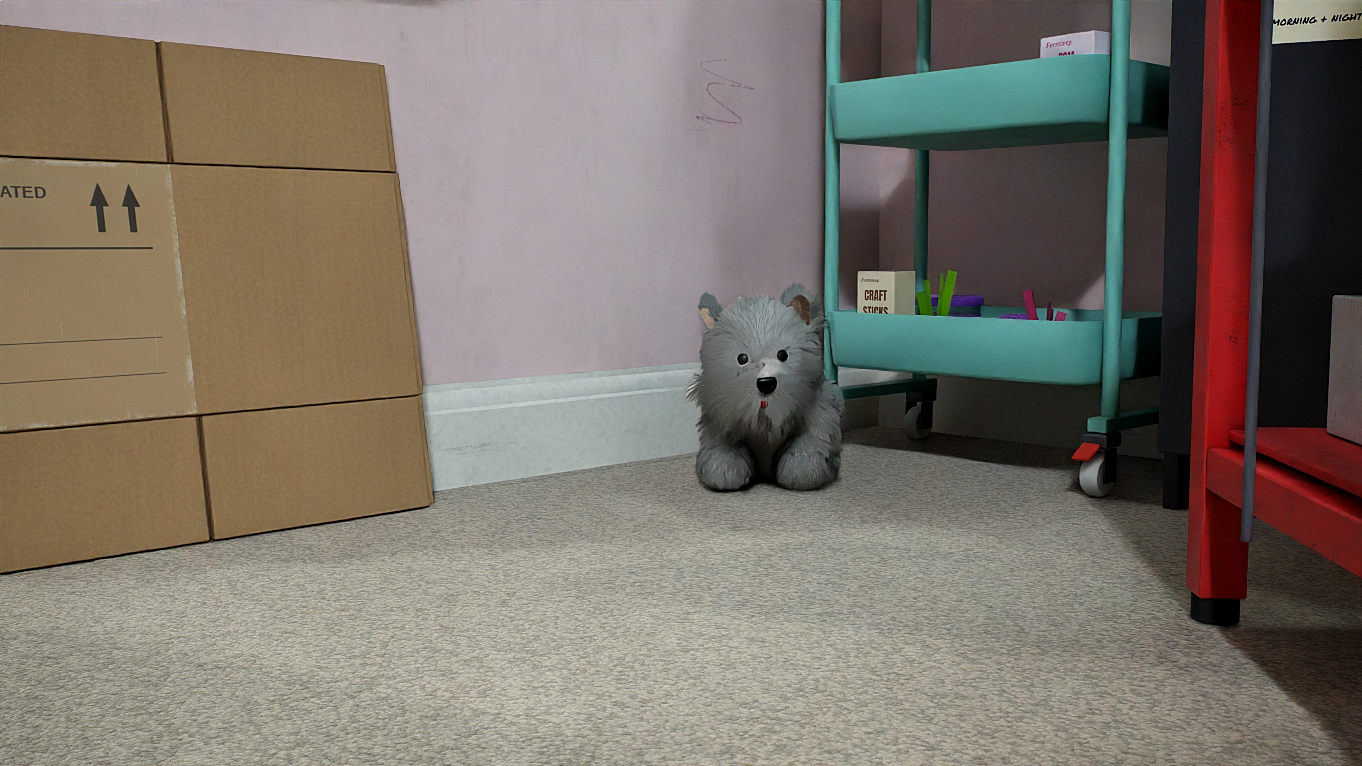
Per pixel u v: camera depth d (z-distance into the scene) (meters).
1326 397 1.285
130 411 1.247
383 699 0.838
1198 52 1.355
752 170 1.908
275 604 1.064
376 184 1.450
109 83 1.265
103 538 1.220
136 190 1.272
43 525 1.186
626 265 1.758
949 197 2.010
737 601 1.067
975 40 1.957
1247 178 0.958
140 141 1.280
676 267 1.820
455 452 1.578
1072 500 1.487
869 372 2.100
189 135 1.313
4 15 1.222
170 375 1.276
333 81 1.428
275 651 0.939
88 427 1.221
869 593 1.090
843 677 0.877
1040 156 1.890
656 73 1.770
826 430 1.573
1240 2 0.947
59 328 1.211
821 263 2.025
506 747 0.756
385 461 1.424
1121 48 1.466
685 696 0.841
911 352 1.673
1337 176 1.263
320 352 1.385
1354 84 1.246
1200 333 0.991
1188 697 0.835
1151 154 1.767
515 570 1.174
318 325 1.387
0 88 1.198
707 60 1.832
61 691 0.855
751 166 1.906
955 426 2.015
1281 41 1.292
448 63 1.550
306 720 0.801
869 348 1.723
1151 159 1.767
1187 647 0.939
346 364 1.404
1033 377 1.547
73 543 1.201
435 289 1.559
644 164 1.767
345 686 0.863
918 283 1.937
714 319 1.522
